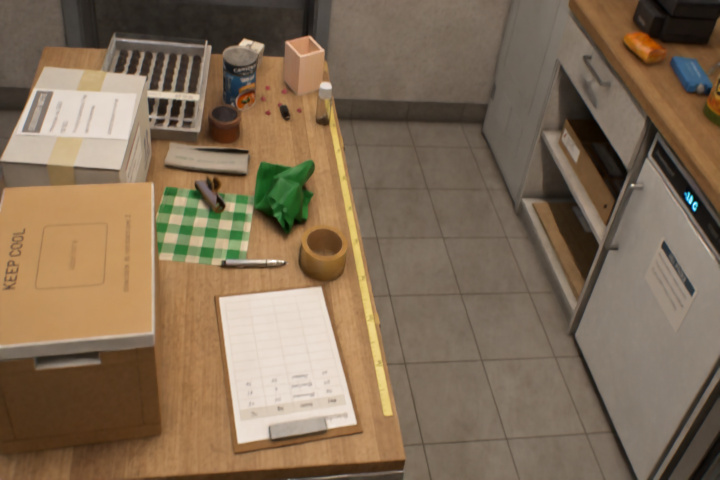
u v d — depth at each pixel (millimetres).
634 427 2288
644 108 2180
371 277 2814
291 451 1168
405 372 2508
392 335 2619
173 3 3301
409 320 2682
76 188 1213
